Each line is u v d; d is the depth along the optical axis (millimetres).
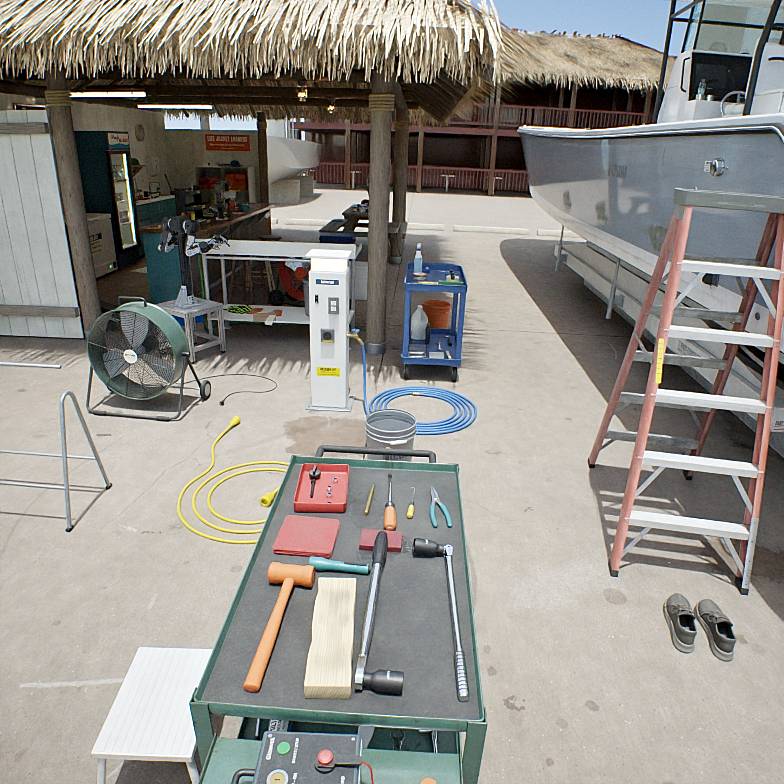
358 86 10620
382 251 5057
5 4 3939
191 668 1827
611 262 6152
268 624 1204
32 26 3634
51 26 3801
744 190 2875
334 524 1554
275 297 6811
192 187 6870
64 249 5162
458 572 1417
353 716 1014
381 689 1074
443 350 5107
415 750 1346
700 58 5800
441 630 1241
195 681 1782
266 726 1388
